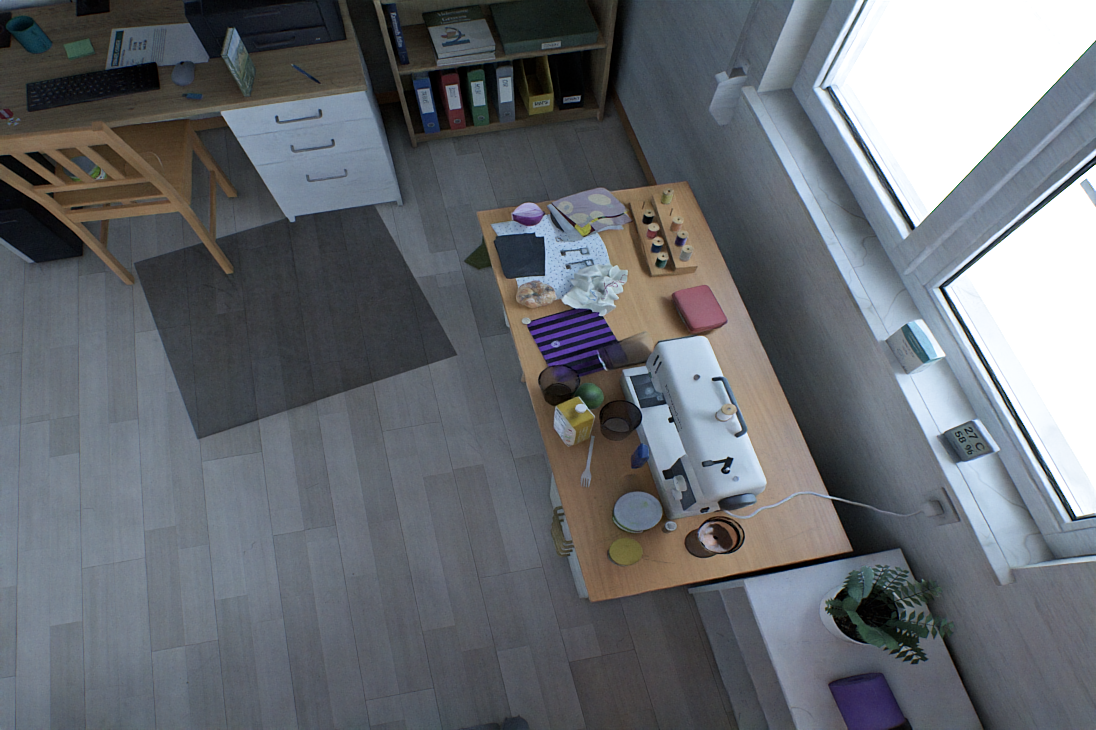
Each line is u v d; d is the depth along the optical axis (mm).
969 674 1547
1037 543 1347
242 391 2538
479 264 2728
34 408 2518
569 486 1644
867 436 1731
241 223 2836
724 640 2113
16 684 2145
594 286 1854
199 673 2155
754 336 1798
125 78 2164
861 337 1645
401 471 2413
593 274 1841
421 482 2396
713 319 1768
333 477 2406
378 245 2786
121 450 2451
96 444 2461
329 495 2381
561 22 2597
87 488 2396
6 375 2572
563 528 2068
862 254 1618
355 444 2453
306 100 2203
